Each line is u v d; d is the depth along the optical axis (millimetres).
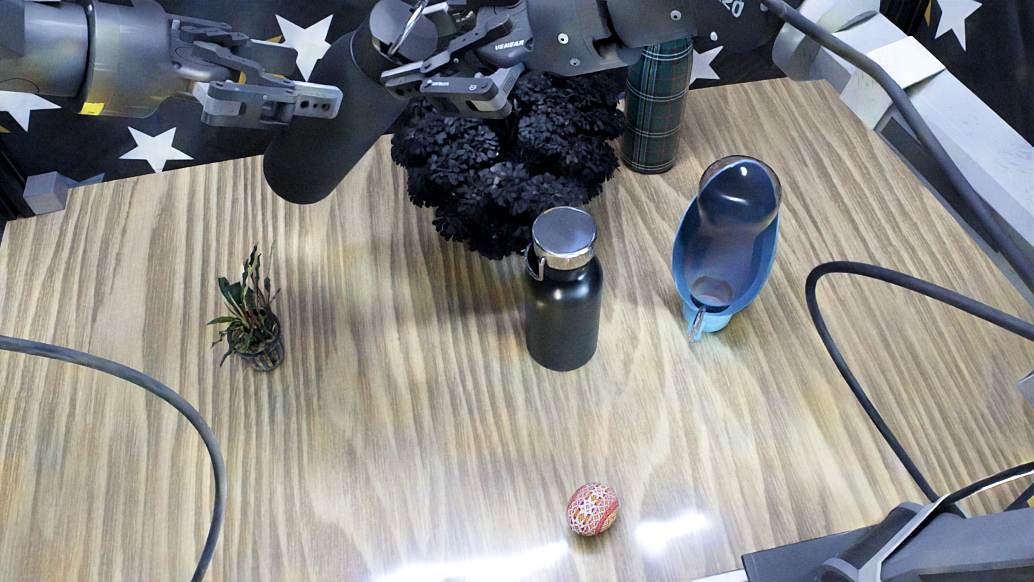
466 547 727
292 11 864
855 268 392
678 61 844
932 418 780
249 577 716
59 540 738
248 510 753
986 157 318
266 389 828
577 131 761
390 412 808
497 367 834
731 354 832
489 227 802
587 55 472
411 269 910
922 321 846
